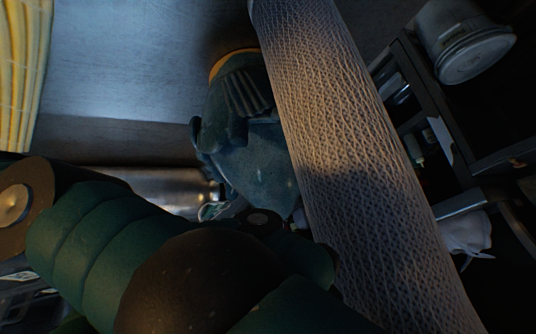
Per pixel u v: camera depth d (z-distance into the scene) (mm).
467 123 1355
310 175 111
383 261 88
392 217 92
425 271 85
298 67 122
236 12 194
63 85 215
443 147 1255
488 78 1375
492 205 1216
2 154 57
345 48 125
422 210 98
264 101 176
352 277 92
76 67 202
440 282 85
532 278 1447
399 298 83
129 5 170
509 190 1173
